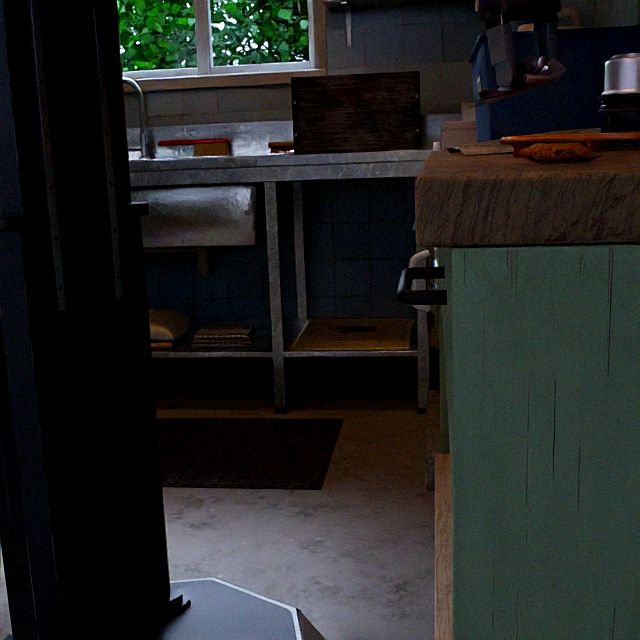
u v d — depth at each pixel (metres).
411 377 3.446
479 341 0.494
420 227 0.487
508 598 0.524
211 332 3.109
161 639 1.187
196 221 2.993
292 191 3.464
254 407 3.128
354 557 1.953
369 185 3.480
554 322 0.486
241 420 2.963
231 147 3.507
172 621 1.233
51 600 1.098
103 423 1.129
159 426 2.932
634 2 2.583
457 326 0.494
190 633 1.200
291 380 3.473
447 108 3.379
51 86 1.026
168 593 1.251
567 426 0.497
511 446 0.504
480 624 0.530
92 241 1.088
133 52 4.582
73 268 1.069
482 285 0.488
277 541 2.048
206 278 3.651
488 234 0.482
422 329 2.915
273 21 4.428
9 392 1.041
